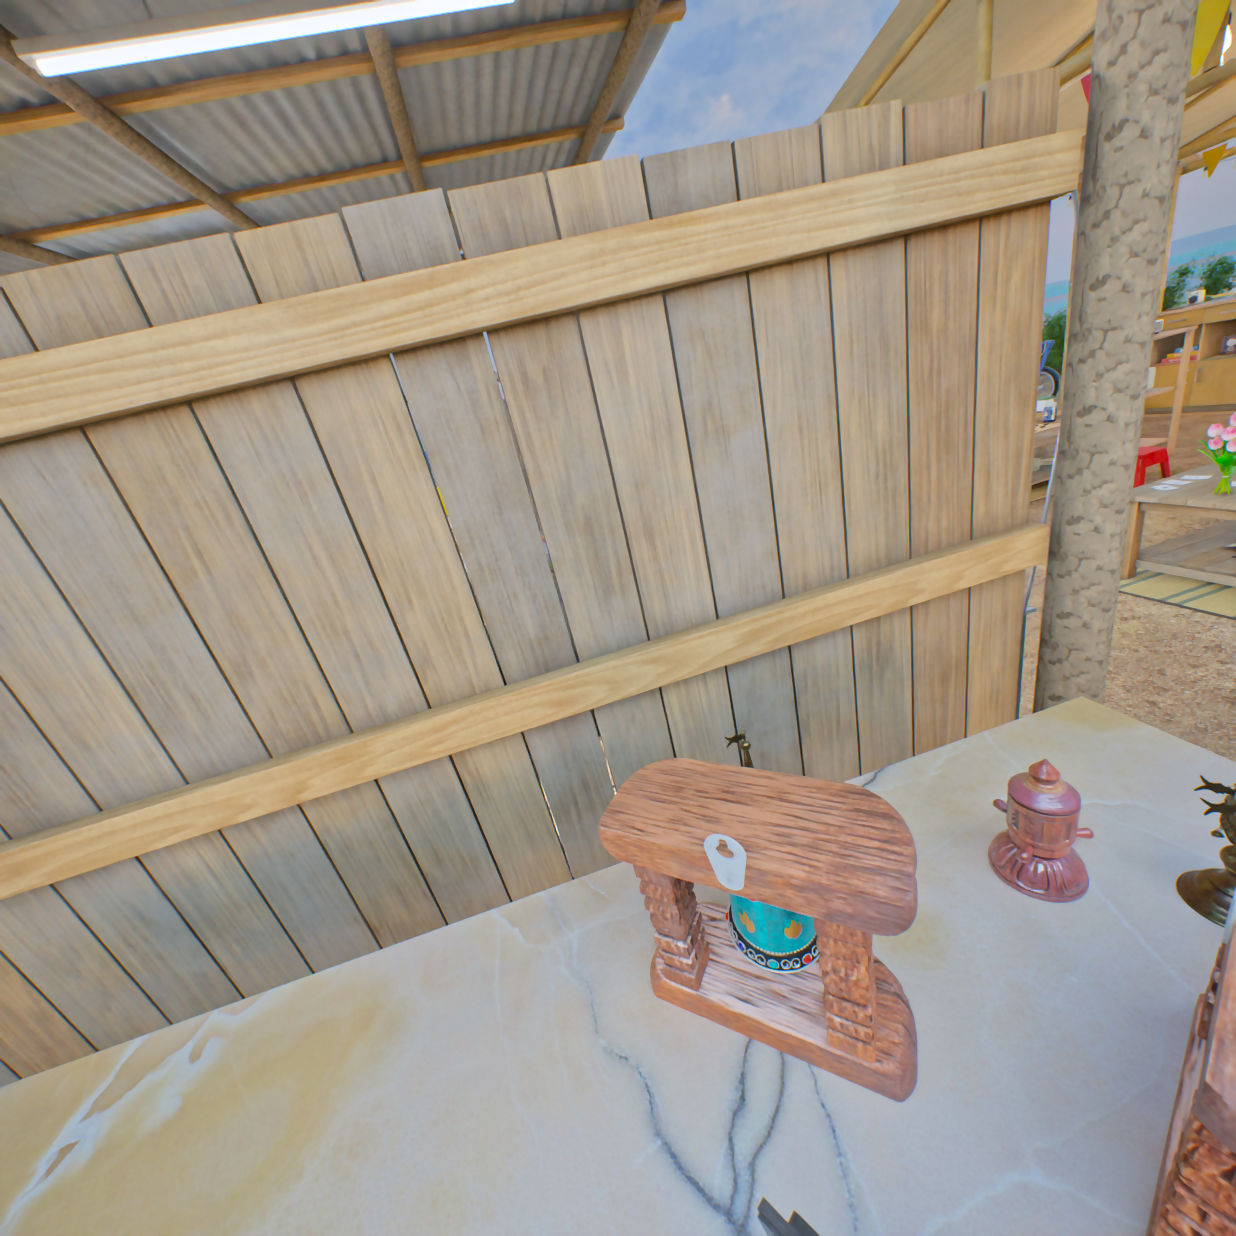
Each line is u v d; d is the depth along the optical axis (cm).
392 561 73.3
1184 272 844.9
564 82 223.2
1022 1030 36.7
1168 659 198.6
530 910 55.7
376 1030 47.7
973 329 80.0
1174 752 54.8
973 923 44.0
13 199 209.6
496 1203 34.9
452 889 93.6
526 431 71.4
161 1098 46.6
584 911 54.0
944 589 90.4
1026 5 260.3
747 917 39.7
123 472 63.4
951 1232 29.3
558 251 62.4
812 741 100.0
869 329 76.7
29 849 72.2
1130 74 65.2
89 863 74.6
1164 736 57.0
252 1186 39.0
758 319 73.0
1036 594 265.9
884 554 89.8
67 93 146.0
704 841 34.5
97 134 184.0
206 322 57.6
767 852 32.6
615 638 84.3
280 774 76.2
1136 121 66.4
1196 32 167.3
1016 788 44.3
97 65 129.5
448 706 80.7
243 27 132.7
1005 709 108.0
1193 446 421.5
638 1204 33.3
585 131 257.8
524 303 63.4
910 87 295.8
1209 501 216.4
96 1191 41.1
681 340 71.8
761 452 79.3
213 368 59.1
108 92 166.7
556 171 62.7
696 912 41.9
